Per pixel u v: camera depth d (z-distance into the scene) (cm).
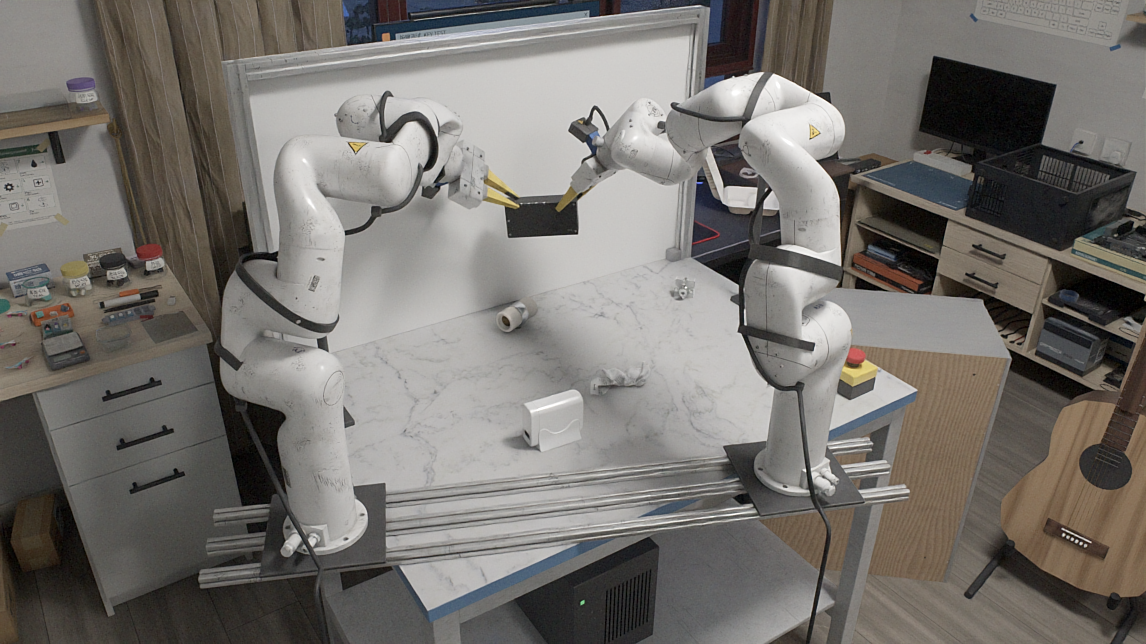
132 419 209.0
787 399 138.2
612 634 188.0
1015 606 234.5
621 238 216.3
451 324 196.5
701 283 215.2
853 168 326.7
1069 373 308.5
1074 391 324.6
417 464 153.9
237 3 227.9
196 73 229.8
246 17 230.3
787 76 355.9
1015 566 247.3
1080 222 298.4
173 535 227.7
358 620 199.3
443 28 237.1
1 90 213.7
